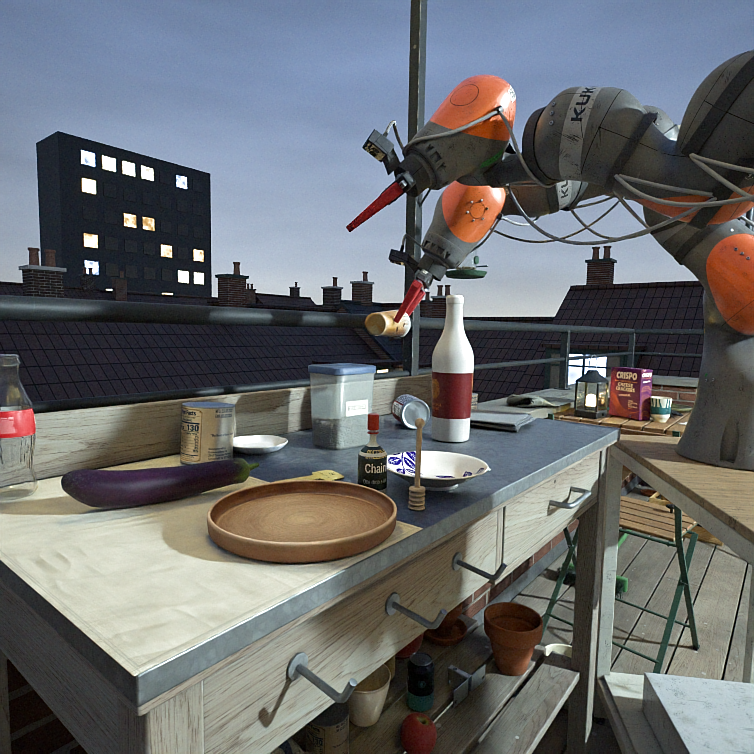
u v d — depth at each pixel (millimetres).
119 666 334
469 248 1126
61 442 740
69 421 746
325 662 496
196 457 797
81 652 372
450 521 611
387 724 1056
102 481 579
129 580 437
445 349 992
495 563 780
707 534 2769
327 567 467
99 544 508
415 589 611
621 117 752
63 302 910
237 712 417
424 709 1084
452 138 864
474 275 1568
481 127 867
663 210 786
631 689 1395
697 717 1158
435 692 1152
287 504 611
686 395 3760
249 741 429
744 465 1060
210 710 396
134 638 356
